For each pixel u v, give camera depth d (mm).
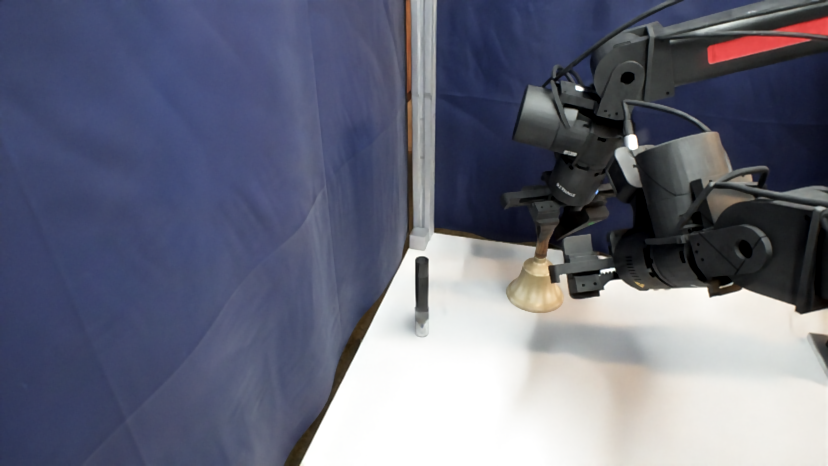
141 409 322
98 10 253
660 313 750
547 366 667
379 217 728
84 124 253
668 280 434
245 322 436
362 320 1895
